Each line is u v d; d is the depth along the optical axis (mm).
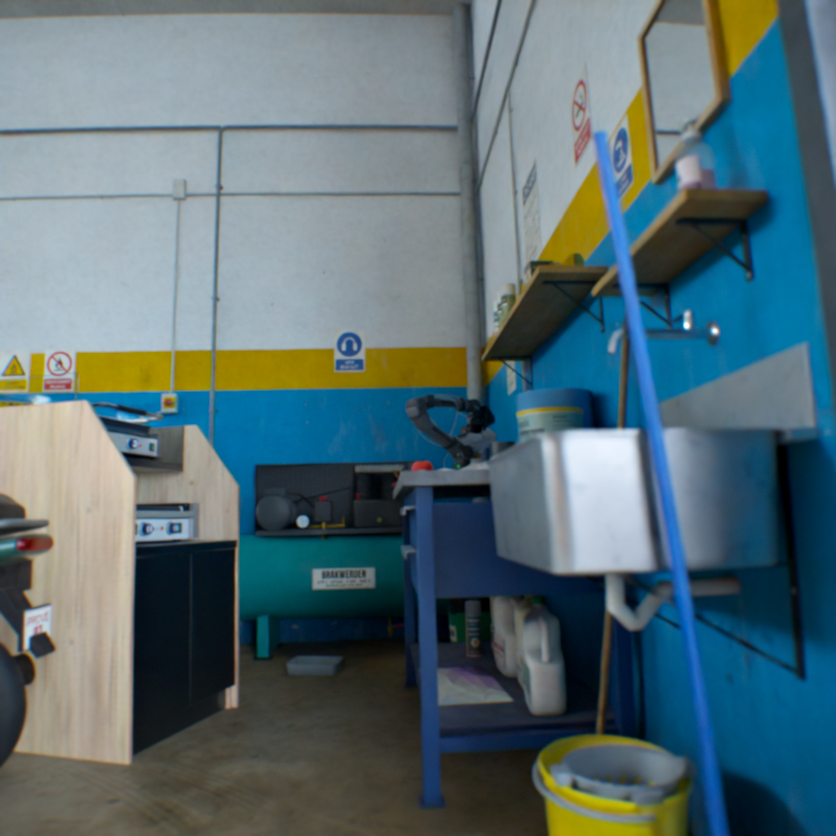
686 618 989
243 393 4402
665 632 1683
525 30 3062
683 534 1057
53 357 4363
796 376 1120
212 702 2619
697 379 1497
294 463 4353
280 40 4802
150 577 2255
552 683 1893
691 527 1059
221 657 2645
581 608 2409
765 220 1210
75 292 4439
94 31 4736
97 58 4704
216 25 4794
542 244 2897
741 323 1305
